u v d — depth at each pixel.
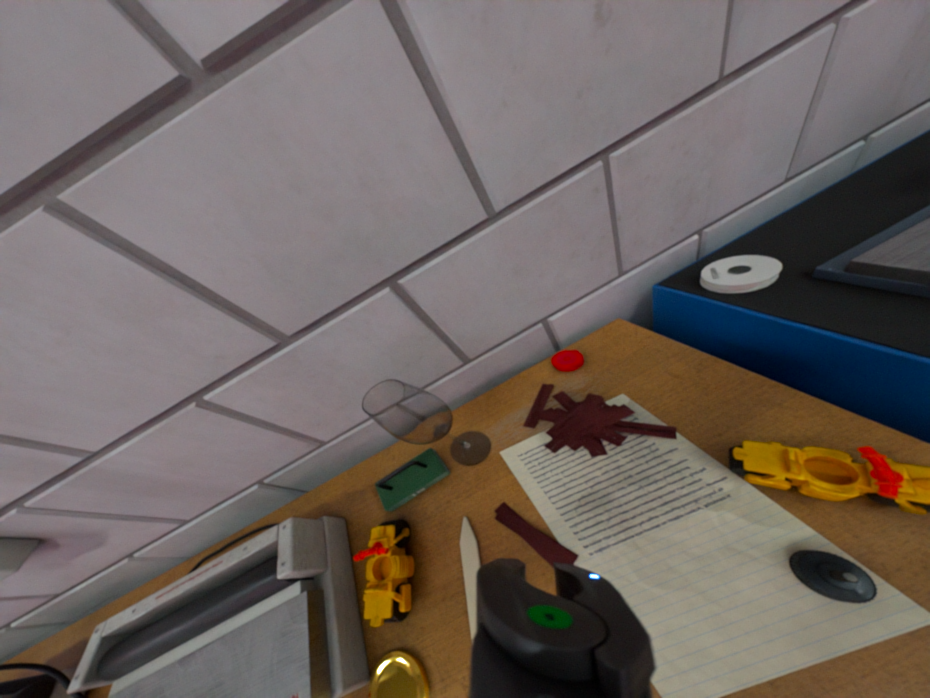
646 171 0.386
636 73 0.305
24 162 0.211
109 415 0.359
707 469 0.329
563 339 0.569
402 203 0.313
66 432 0.355
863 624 0.225
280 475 0.553
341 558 0.421
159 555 0.593
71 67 0.192
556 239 0.409
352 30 0.222
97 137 0.217
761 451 0.286
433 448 0.511
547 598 0.142
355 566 0.427
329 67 0.230
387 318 0.402
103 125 0.212
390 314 0.399
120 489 0.444
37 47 0.183
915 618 0.217
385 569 0.381
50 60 0.188
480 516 0.400
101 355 0.312
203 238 0.275
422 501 0.452
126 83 0.203
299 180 0.270
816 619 0.235
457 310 0.433
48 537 0.459
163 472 0.450
